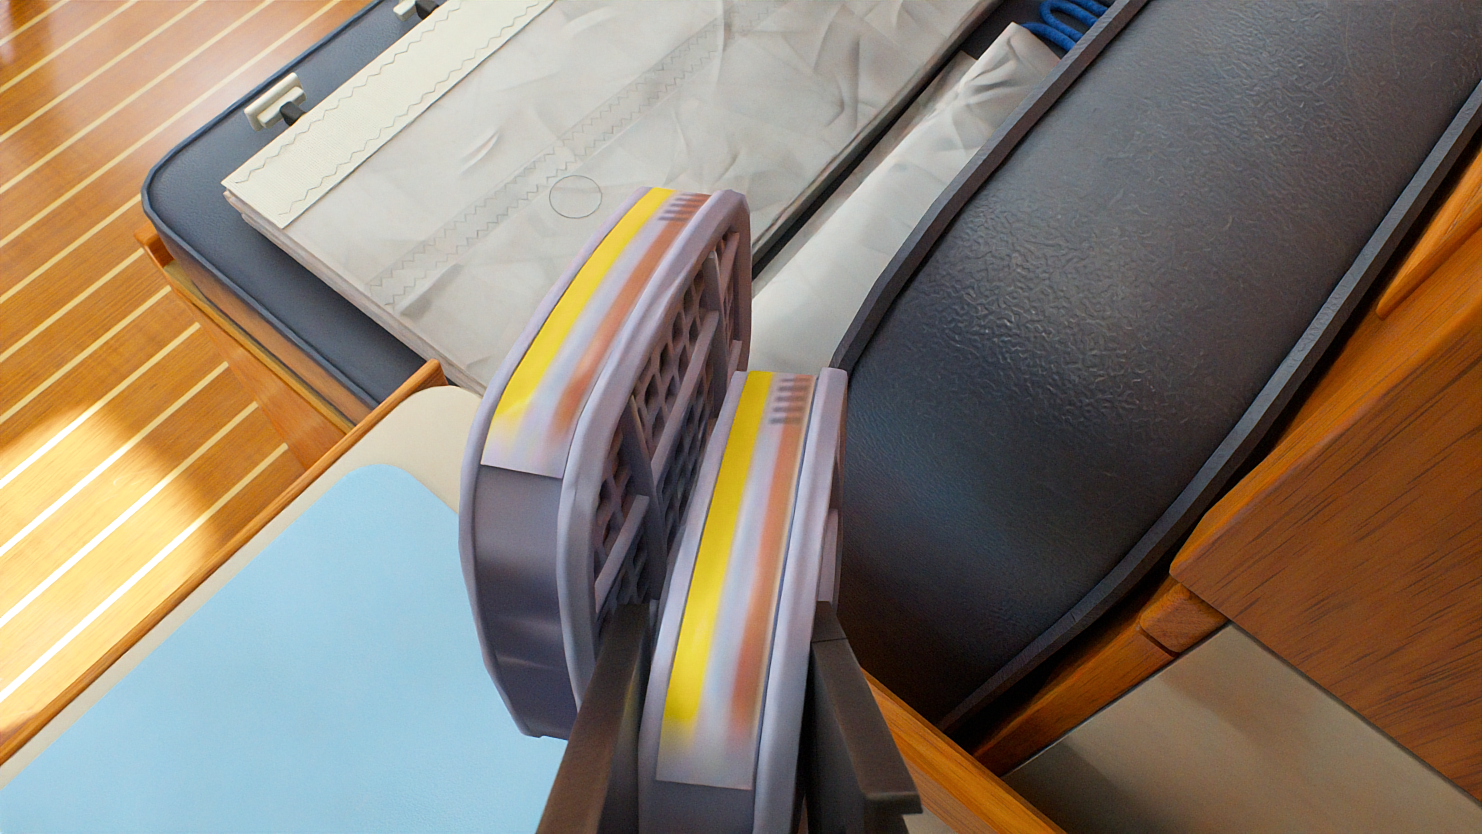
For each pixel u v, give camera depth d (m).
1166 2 0.290
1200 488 0.249
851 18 0.803
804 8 0.804
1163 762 0.299
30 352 1.206
